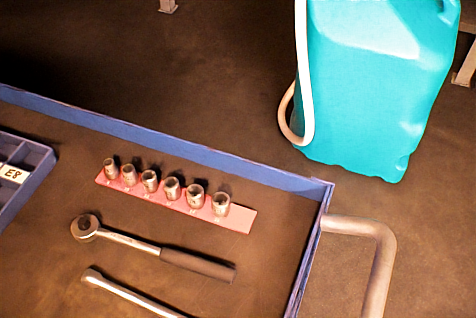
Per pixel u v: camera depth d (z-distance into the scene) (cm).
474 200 157.8
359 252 146.3
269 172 60.4
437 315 134.6
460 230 151.0
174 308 52.8
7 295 53.7
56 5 222.3
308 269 72.3
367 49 123.7
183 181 63.2
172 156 65.7
